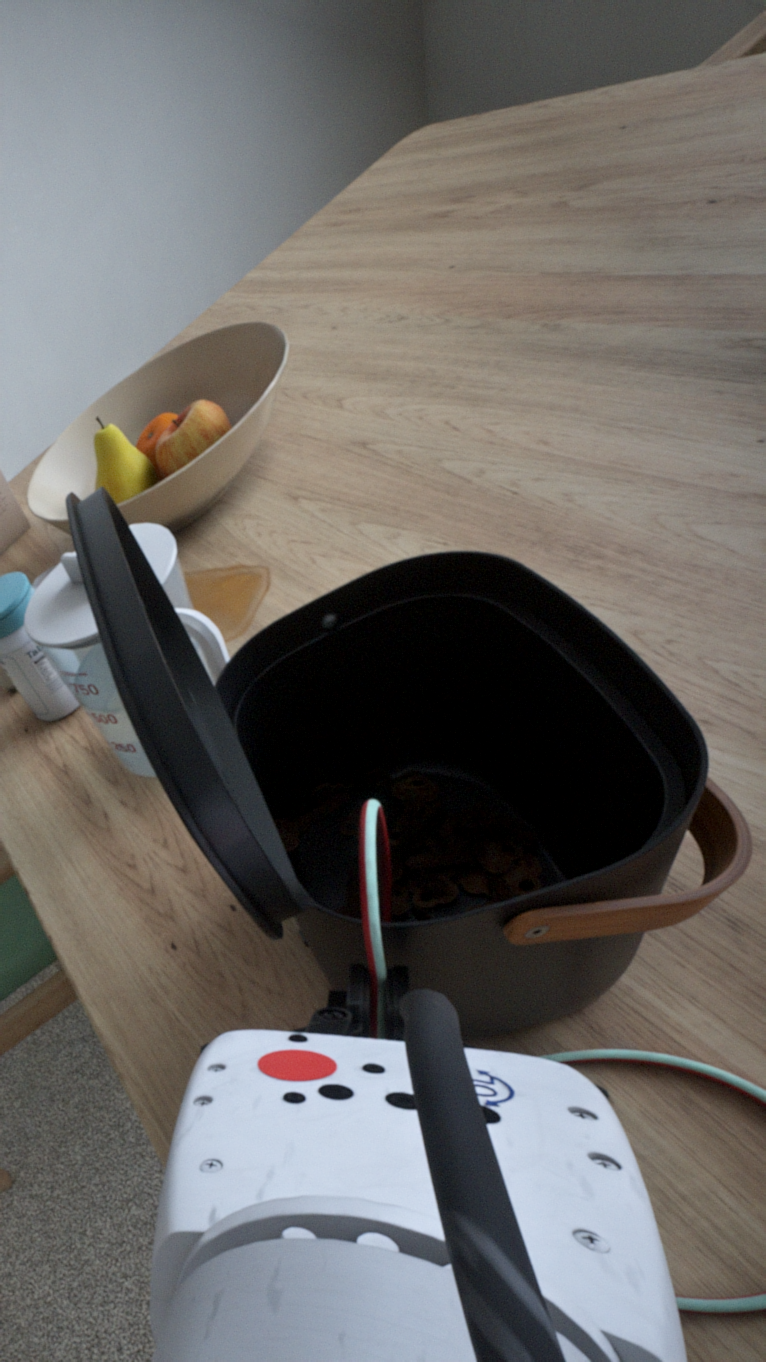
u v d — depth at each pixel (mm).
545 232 625
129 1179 1152
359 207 852
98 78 1404
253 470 685
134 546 309
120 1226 1120
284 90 1502
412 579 329
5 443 1799
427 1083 85
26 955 934
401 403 613
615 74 1272
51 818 584
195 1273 124
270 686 374
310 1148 150
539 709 320
